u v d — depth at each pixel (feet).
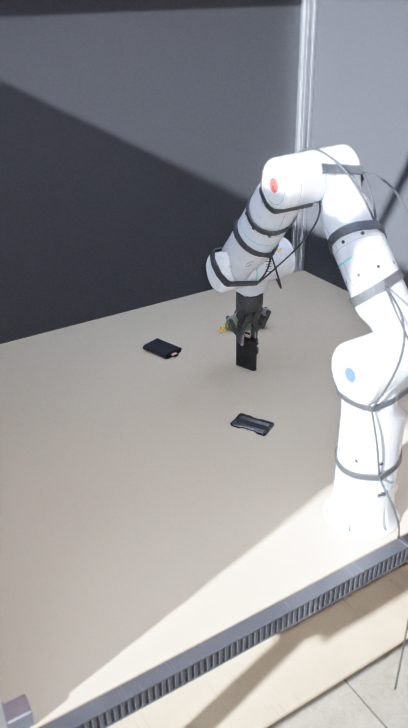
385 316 4.205
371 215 4.224
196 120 7.282
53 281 7.165
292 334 7.222
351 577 4.279
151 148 7.139
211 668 3.872
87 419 5.872
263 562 4.391
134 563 4.401
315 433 5.637
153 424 5.790
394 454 4.328
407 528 4.640
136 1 6.434
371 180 7.376
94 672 3.700
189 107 7.177
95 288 7.464
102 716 3.522
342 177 4.341
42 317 7.267
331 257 8.287
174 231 7.703
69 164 6.742
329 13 7.232
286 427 5.720
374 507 4.488
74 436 5.654
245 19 7.102
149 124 7.017
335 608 6.024
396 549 4.483
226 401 6.089
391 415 4.147
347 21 7.049
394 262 4.254
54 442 5.584
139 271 7.673
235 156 7.726
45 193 6.733
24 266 6.927
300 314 7.651
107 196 7.097
